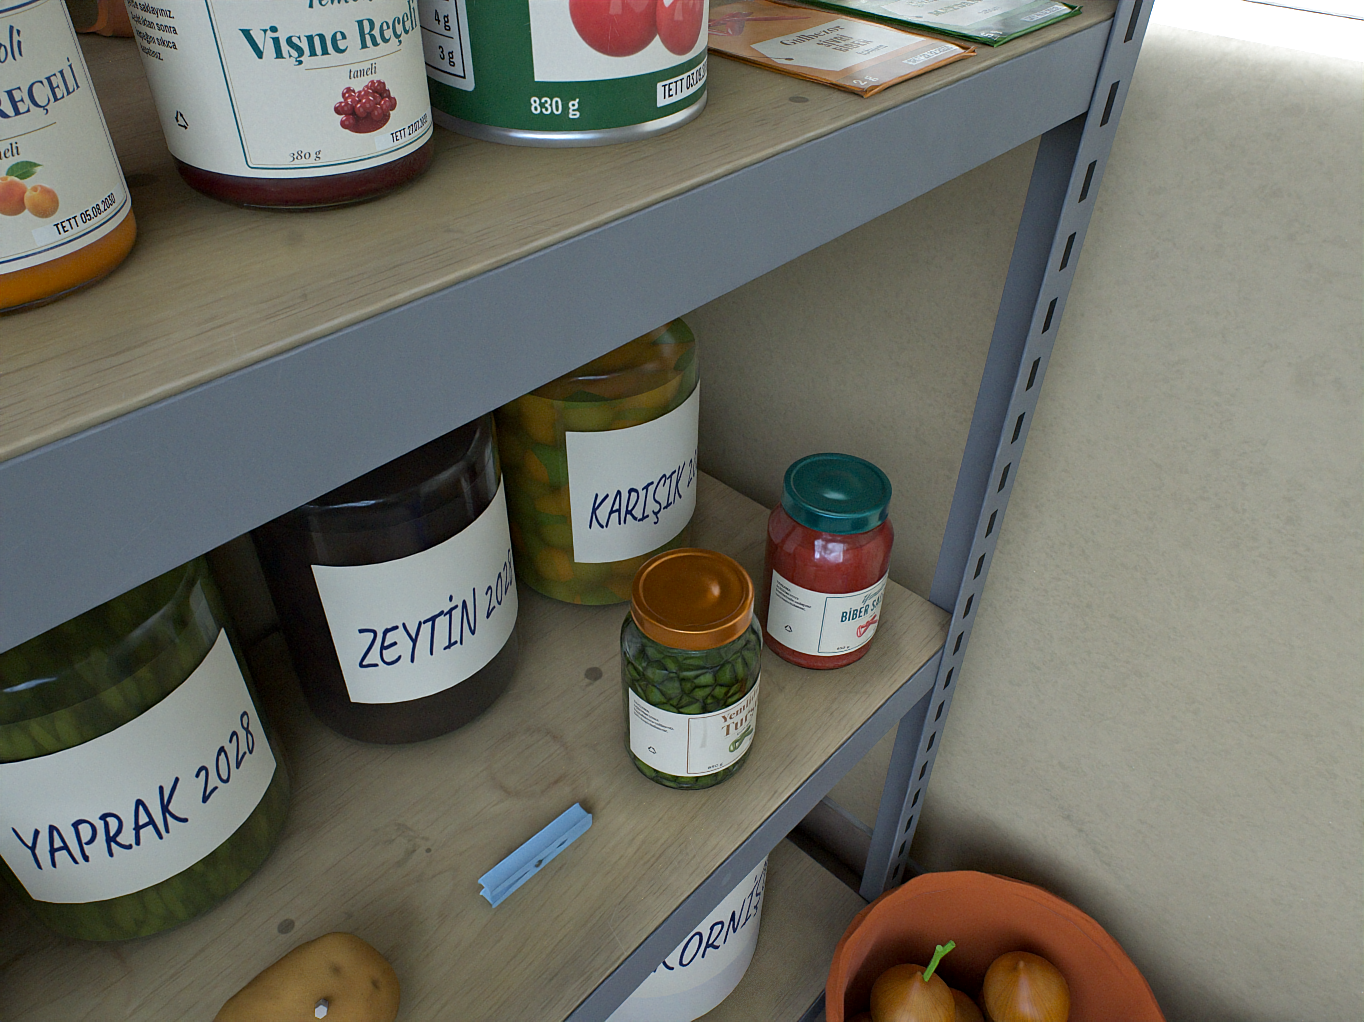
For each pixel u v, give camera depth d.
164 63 0.255
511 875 0.563
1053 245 0.527
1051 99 0.451
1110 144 0.519
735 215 0.322
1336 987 0.773
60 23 0.222
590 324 0.294
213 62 0.249
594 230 0.279
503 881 0.560
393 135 0.276
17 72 0.210
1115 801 0.839
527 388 0.287
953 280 0.715
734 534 0.813
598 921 0.559
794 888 1.027
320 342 0.231
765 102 0.359
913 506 0.842
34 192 0.221
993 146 0.430
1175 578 0.704
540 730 0.659
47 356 0.219
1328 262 0.551
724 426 0.963
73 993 0.526
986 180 0.664
